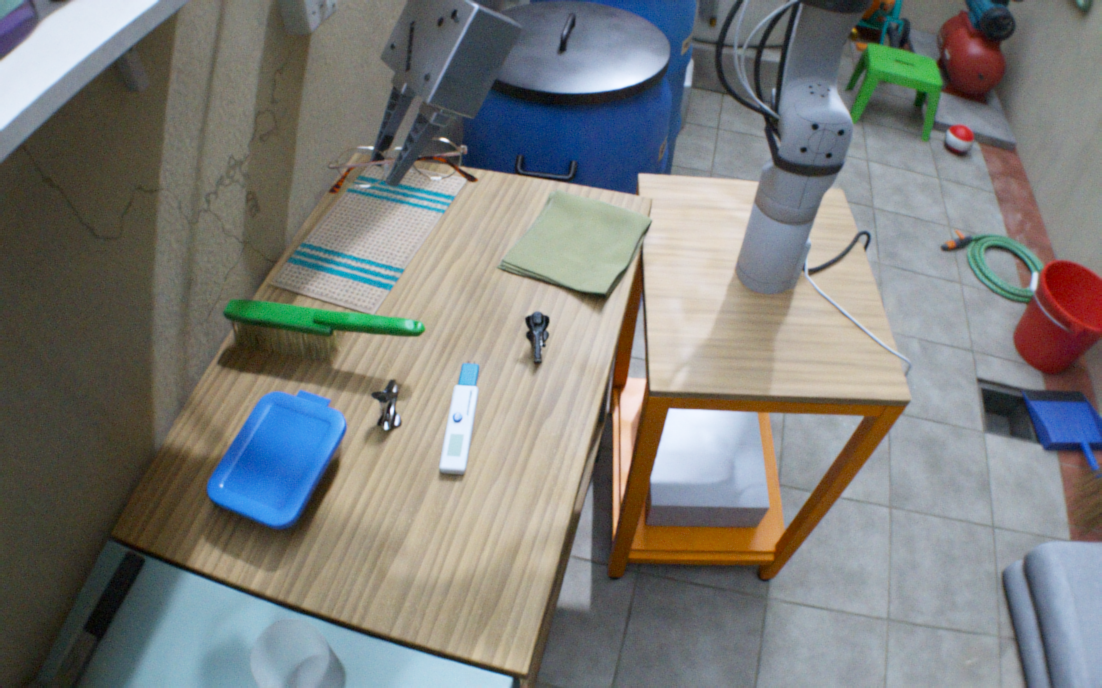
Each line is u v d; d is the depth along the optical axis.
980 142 2.641
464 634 0.680
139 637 0.657
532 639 0.678
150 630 0.663
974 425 1.778
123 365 0.726
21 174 0.527
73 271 0.621
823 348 0.973
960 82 2.674
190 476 0.778
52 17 0.414
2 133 0.324
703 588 1.515
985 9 2.449
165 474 0.779
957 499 1.641
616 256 0.989
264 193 0.940
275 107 0.910
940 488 1.661
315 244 1.014
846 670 1.392
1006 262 2.185
